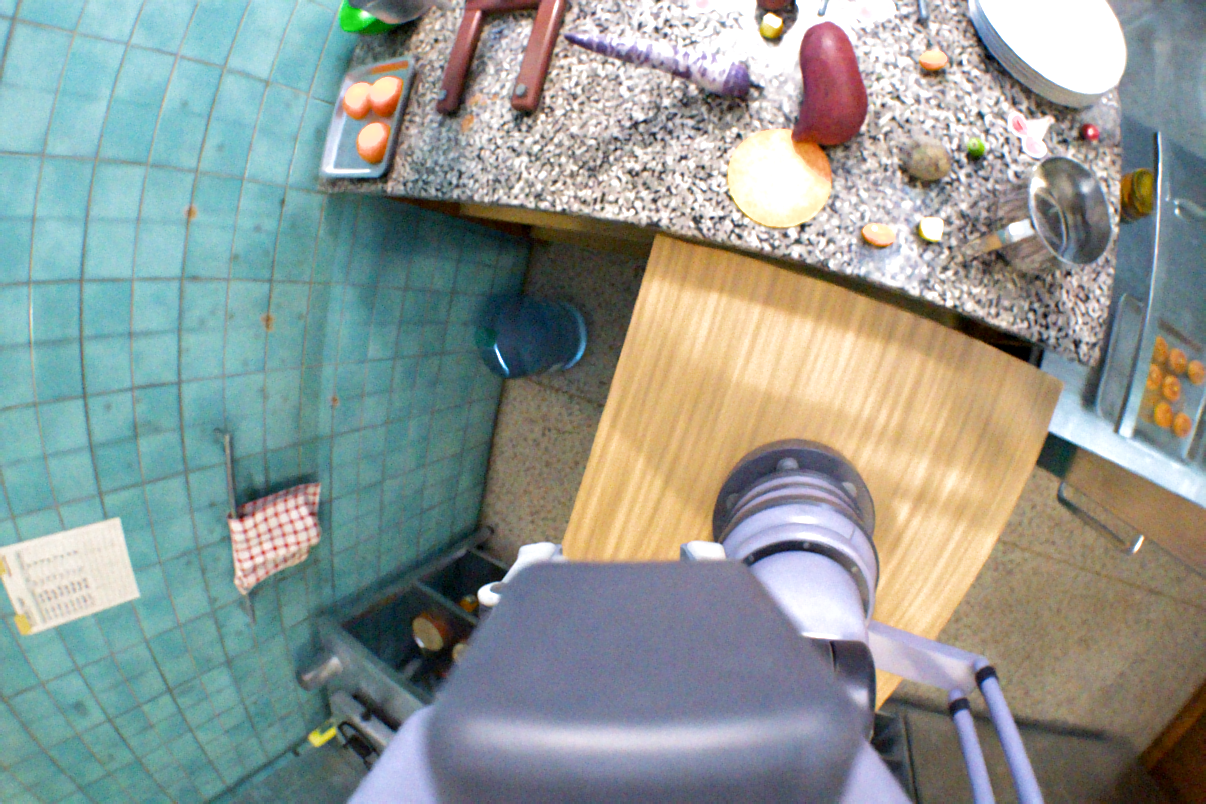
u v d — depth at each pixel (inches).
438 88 24.36
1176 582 24.85
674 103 18.79
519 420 69.53
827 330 19.30
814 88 14.14
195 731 28.81
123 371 21.48
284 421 36.22
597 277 61.07
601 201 21.07
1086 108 9.65
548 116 21.57
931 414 17.53
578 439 65.60
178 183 21.27
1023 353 20.16
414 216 42.93
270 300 31.63
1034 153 11.83
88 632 19.03
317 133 29.68
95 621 19.82
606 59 19.76
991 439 16.22
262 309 31.16
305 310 35.09
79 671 17.53
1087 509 34.75
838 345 19.16
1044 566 38.13
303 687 39.73
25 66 8.05
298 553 38.10
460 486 67.47
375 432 47.73
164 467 25.91
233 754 33.62
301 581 42.10
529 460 69.74
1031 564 39.17
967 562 17.08
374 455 48.56
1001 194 12.21
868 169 15.71
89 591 19.56
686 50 15.85
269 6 20.49
